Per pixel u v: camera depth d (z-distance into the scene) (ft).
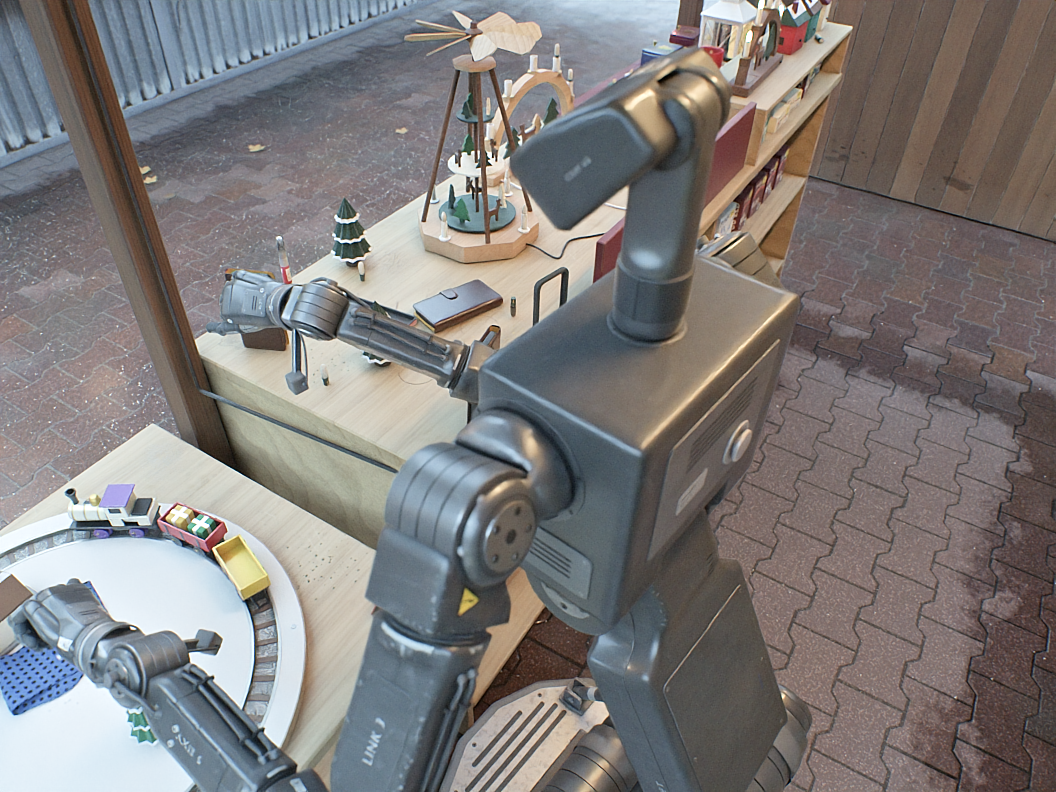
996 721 5.768
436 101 15.029
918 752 5.587
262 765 2.226
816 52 7.349
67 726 3.064
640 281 2.019
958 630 6.373
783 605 6.539
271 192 12.036
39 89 12.706
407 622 1.860
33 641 2.722
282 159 12.951
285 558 3.787
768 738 3.158
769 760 3.161
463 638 1.922
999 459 7.895
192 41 14.875
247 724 2.339
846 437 8.106
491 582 1.911
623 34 18.578
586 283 5.091
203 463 4.256
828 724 5.745
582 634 6.302
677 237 1.937
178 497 4.067
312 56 16.979
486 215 5.090
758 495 7.472
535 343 2.138
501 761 4.705
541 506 1.968
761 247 10.043
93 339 9.138
